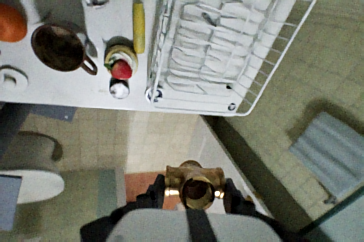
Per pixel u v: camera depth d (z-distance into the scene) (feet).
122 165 6.240
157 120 5.466
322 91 3.266
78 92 1.395
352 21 2.865
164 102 1.716
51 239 4.070
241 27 1.482
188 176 0.539
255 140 4.702
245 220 0.343
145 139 5.805
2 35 0.917
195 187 0.646
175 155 6.821
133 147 5.861
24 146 4.120
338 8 2.583
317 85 3.344
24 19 0.977
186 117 5.767
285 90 3.954
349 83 2.892
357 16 2.576
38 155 3.999
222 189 0.556
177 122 5.780
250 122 4.895
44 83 1.276
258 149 4.595
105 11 1.127
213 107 1.962
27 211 4.395
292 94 3.798
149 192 0.522
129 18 1.193
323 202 3.167
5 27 0.897
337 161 2.793
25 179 3.530
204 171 0.589
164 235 0.289
